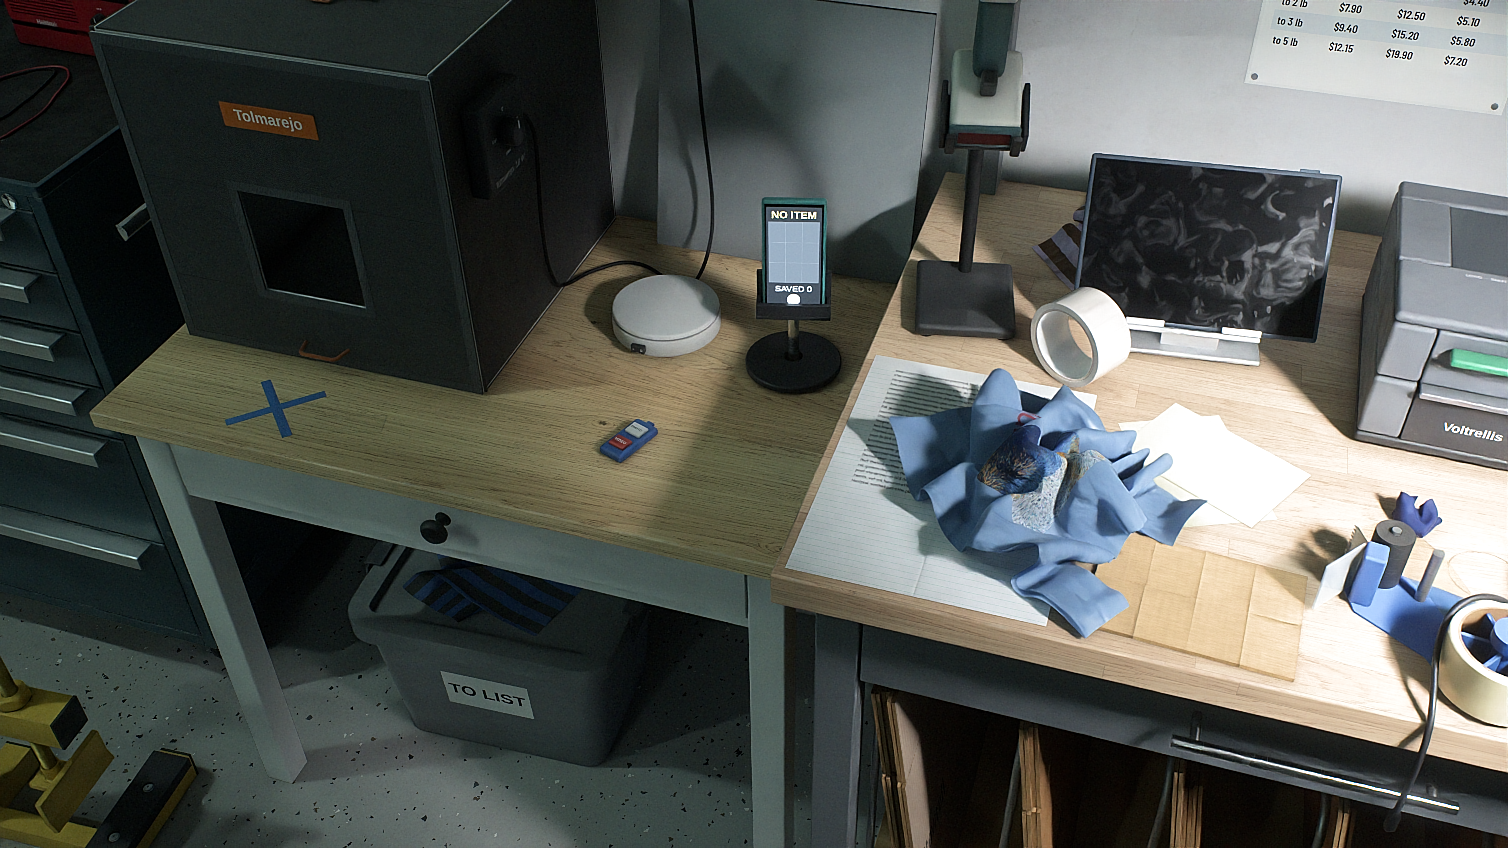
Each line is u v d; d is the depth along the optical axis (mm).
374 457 1628
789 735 1744
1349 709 1152
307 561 2563
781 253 1641
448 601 2105
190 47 1515
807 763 2210
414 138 1498
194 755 2234
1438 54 1557
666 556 1530
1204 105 1678
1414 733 1146
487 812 2147
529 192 1729
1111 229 1499
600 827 2124
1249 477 1362
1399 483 1355
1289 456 1387
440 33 1526
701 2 1789
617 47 1880
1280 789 1904
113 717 2294
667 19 1813
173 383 1739
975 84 1398
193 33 1533
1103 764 1938
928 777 1622
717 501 1564
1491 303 1304
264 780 2196
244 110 1547
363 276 1649
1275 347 1524
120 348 1891
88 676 2361
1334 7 1561
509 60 1611
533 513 1555
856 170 1830
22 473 2097
